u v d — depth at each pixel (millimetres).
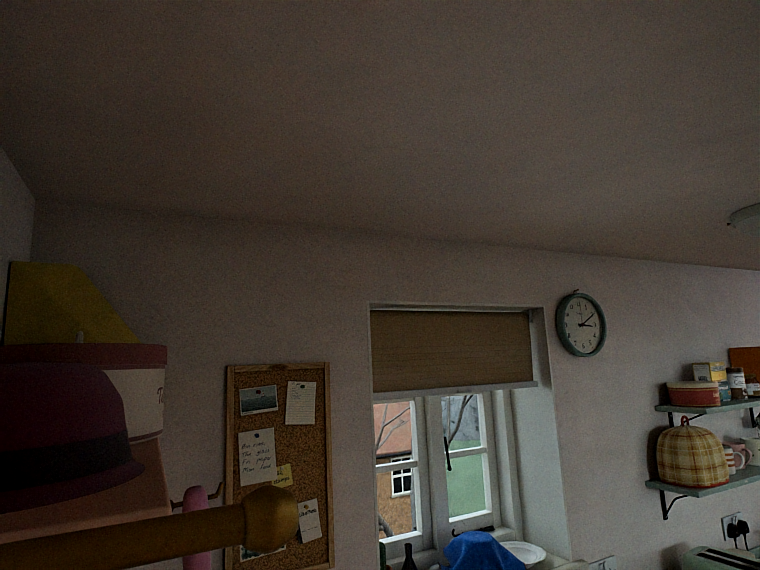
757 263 2199
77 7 498
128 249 1090
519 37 576
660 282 2016
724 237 1657
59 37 540
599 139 858
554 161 946
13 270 851
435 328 1517
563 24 557
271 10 514
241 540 170
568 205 1226
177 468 1057
